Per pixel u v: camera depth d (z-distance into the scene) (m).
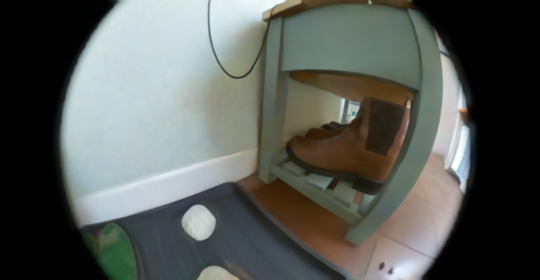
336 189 0.197
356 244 0.141
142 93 0.119
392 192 0.096
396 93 0.111
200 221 0.155
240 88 0.249
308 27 0.135
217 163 0.264
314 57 0.153
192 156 0.230
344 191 0.190
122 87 0.085
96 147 0.064
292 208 0.255
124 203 0.114
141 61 0.093
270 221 0.198
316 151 0.239
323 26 0.116
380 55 0.076
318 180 0.224
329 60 0.137
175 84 0.157
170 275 0.071
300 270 0.120
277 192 0.303
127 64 0.074
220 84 0.215
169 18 0.081
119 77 0.072
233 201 0.261
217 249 0.149
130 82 0.094
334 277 0.090
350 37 0.096
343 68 0.126
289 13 0.139
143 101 0.126
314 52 0.149
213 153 0.264
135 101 0.114
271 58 0.210
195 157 0.235
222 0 0.115
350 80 0.166
